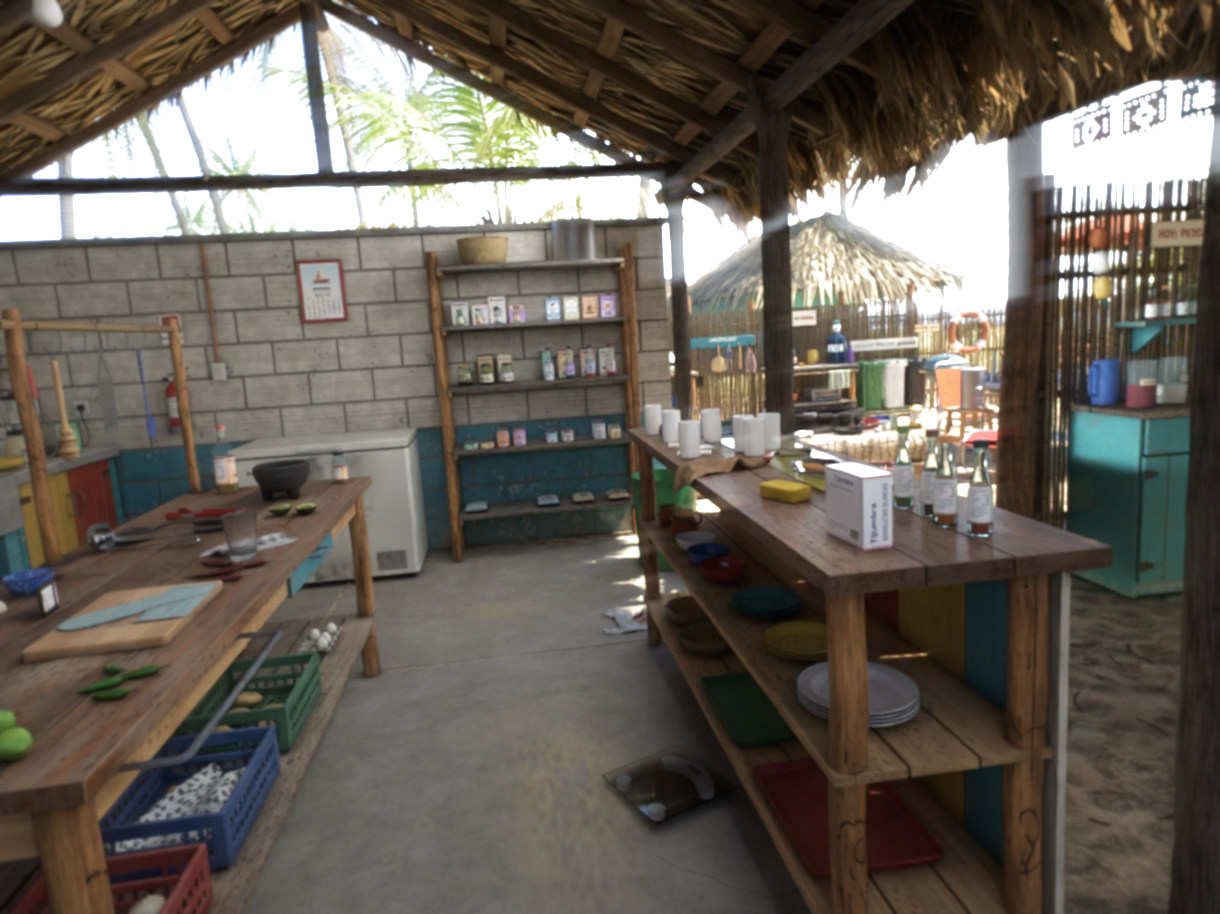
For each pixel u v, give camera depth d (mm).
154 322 4897
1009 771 1518
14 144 4957
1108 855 2034
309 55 4841
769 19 2871
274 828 1901
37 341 4822
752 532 1744
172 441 5009
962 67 2692
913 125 3075
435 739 2805
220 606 1737
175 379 3109
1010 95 2578
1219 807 1402
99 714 1246
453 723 2913
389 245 5025
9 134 4781
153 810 1950
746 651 2004
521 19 3991
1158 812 2193
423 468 5255
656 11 3548
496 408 5266
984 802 1743
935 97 2732
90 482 4647
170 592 1765
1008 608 1486
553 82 4695
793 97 3141
